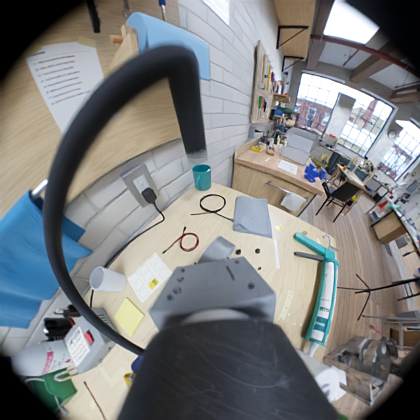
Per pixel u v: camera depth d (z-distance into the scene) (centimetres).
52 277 7.4
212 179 65.8
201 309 6.3
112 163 17.6
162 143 26.2
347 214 145.2
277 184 68.0
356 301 53.5
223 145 57.4
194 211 39.2
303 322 15.2
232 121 51.8
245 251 29.1
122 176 19.4
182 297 7.8
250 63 30.2
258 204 39.3
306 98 187.6
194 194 45.3
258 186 79.1
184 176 43.9
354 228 121.7
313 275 22.3
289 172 59.7
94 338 8.6
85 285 19.1
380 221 93.0
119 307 18.3
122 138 16.6
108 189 20.5
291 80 162.3
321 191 48.3
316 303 16.1
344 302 59.5
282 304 19.3
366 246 94.0
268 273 24.7
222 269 12.1
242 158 70.7
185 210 39.6
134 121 16.5
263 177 71.2
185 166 41.5
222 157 63.3
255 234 32.3
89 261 20.1
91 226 19.1
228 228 34.2
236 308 6.2
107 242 24.7
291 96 205.0
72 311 10.8
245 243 30.7
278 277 23.7
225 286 8.7
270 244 30.0
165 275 25.1
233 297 7.1
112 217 24.2
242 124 63.4
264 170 65.3
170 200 43.3
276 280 23.3
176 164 37.0
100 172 16.1
